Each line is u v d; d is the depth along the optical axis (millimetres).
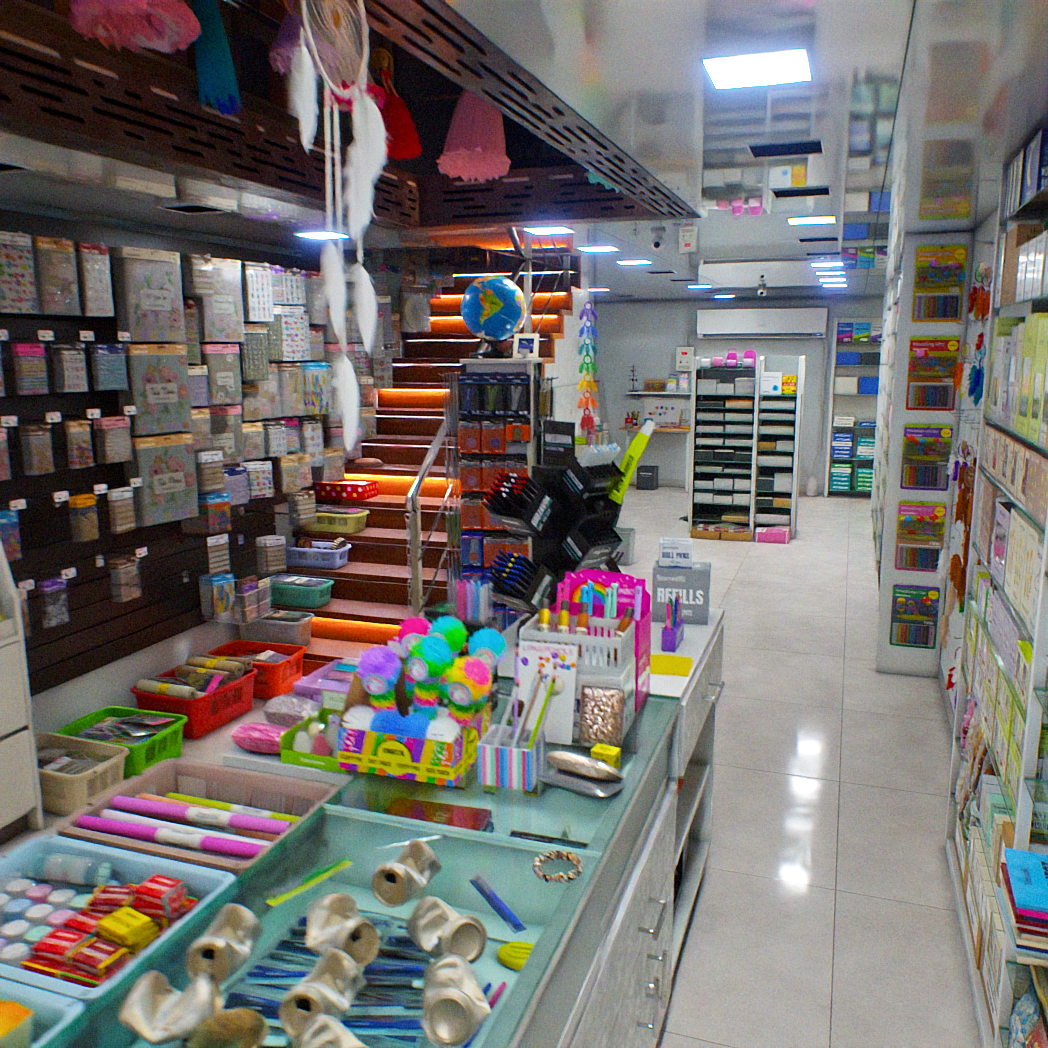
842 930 2778
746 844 3259
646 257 5727
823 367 10726
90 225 3897
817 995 2500
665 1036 2354
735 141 2491
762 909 2883
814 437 10893
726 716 4387
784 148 2570
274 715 2121
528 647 2019
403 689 2030
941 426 4657
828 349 10675
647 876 1973
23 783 3290
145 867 1577
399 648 2193
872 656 5223
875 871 3088
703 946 2707
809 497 10703
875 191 3311
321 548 5396
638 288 8783
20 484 3640
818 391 10790
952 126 2332
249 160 3015
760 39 1663
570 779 1764
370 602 5158
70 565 3899
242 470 4657
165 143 2650
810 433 10900
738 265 6327
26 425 3514
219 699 4245
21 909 1485
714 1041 2337
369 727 1864
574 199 3951
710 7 1504
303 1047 1052
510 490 2525
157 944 1358
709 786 3063
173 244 4373
